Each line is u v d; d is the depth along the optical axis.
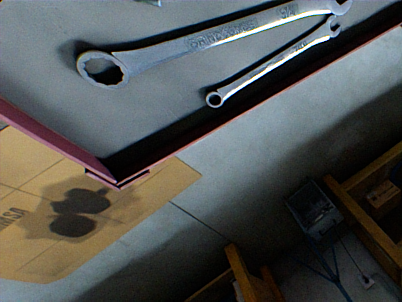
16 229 0.925
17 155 0.809
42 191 0.901
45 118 0.209
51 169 0.878
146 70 0.226
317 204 1.739
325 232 1.565
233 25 0.239
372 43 1.357
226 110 0.292
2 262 0.960
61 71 0.198
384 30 0.334
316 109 1.404
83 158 0.228
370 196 1.890
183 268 1.536
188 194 1.246
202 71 0.252
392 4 0.337
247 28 0.247
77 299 1.244
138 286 1.415
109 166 0.255
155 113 0.250
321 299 1.901
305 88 1.278
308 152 1.573
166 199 1.188
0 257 0.946
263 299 1.642
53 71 0.196
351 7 0.305
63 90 0.205
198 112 0.273
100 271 1.223
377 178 1.861
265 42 0.270
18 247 0.963
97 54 0.198
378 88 1.599
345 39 0.326
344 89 1.436
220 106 0.283
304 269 2.065
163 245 1.344
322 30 0.296
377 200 1.859
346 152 1.805
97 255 1.165
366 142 1.876
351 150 1.825
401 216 2.170
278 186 1.598
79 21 0.189
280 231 1.911
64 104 0.210
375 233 1.480
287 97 1.248
